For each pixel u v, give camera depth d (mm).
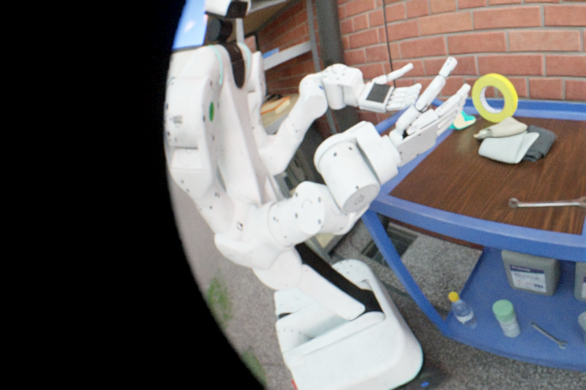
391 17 892
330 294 494
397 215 435
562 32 794
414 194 500
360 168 331
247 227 242
